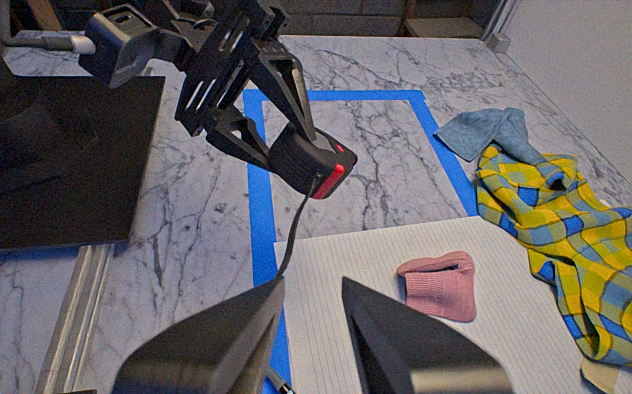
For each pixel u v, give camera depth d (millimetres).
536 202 563
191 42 281
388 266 484
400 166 616
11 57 723
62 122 547
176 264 459
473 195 587
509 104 776
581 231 517
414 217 545
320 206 542
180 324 85
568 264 506
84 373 369
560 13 763
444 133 668
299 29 1790
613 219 521
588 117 712
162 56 285
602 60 677
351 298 121
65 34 799
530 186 570
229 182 557
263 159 323
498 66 884
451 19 1720
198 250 475
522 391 396
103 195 475
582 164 665
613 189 627
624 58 637
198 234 491
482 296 468
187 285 442
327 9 1732
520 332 440
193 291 437
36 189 472
